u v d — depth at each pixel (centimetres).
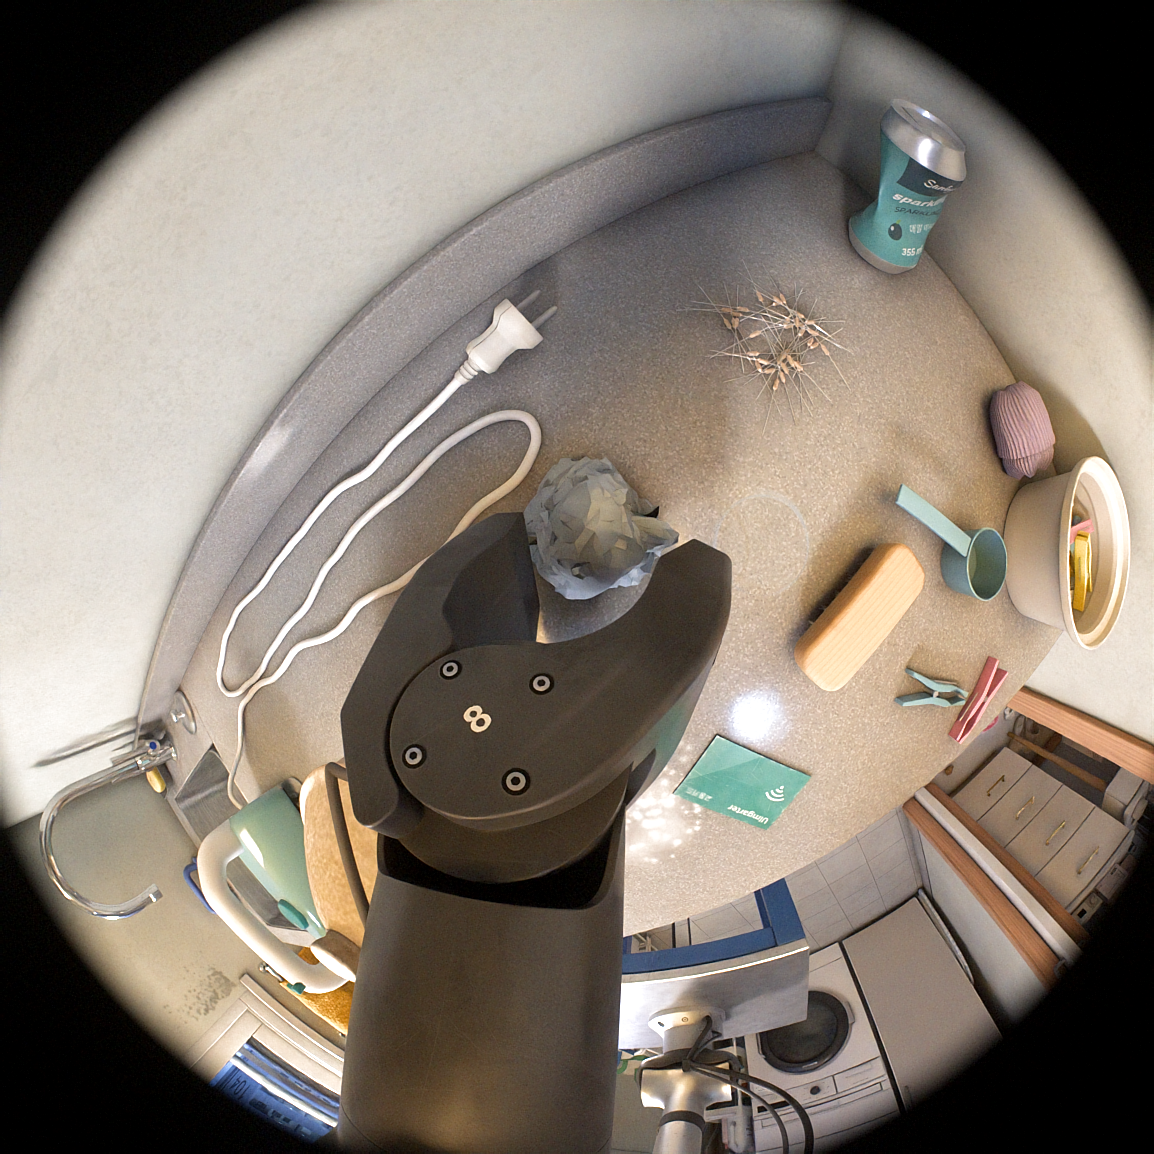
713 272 18.8
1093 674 13.8
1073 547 12.8
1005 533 16.1
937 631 18.1
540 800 5.9
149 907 21.8
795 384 18.8
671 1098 12.5
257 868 21.2
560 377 21.1
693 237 18.7
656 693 7.5
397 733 6.9
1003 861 42.7
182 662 29.6
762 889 33.6
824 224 16.7
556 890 9.2
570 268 20.3
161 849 33.2
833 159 14.9
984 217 8.1
